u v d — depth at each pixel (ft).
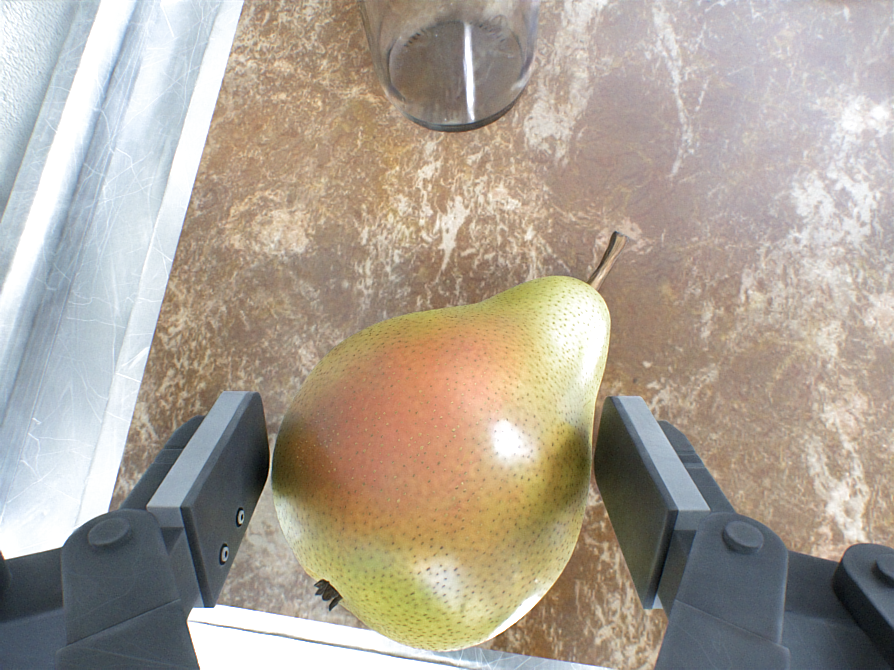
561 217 0.623
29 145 0.968
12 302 0.911
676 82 0.655
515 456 0.342
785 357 0.570
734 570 0.244
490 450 0.336
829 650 0.247
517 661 0.520
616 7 0.686
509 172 0.640
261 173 0.659
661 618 0.519
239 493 0.348
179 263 0.638
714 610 0.225
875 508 0.530
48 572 0.254
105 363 0.966
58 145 0.972
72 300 0.999
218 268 0.633
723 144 0.632
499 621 0.356
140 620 0.198
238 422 0.345
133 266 1.008
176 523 0.281
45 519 0.907
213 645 0.846
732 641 0.195
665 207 0.618
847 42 0.655
